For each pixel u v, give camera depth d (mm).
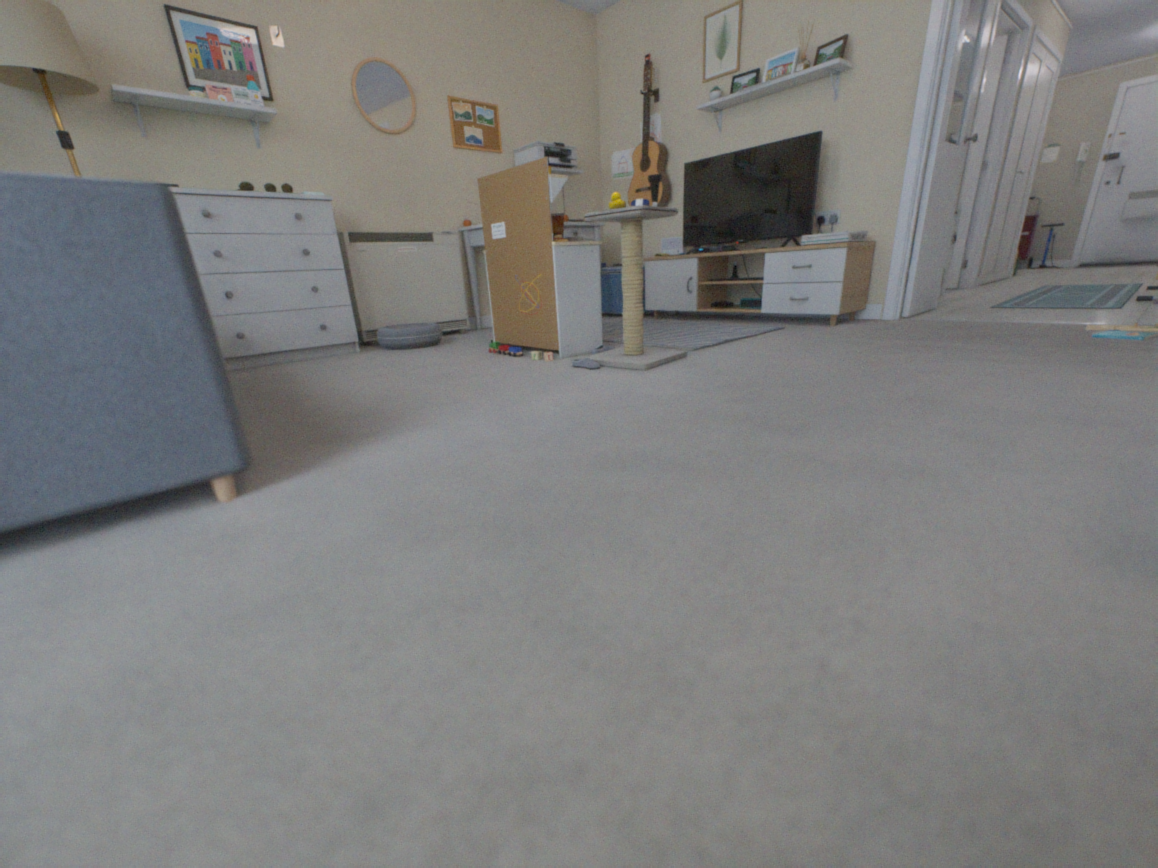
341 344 3002
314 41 2941
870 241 2982
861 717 482
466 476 1104
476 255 3876
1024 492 893
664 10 3694
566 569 742
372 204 3317
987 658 544
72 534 948
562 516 901
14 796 461
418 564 778
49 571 827
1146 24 5224
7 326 791
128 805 445
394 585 729
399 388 2022
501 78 3719
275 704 537
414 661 583
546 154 3811
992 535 768
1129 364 1708
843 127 3044
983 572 684
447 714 511
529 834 400
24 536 953
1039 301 3468
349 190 3212
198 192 2409
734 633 597
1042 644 559
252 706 537
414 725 501
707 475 1036
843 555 738
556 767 450
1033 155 5258
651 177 2064
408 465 1189
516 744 474
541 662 570
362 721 509
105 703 555
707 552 764
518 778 443
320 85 3002
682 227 4028
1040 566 690
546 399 1718
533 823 407
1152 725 464
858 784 423
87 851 412
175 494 1102
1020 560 705
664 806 414
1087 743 450
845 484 961
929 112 2756
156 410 927
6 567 848
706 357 2287
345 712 521
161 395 927
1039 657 542
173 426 947
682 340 2779
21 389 814
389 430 1472
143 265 875
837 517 844
